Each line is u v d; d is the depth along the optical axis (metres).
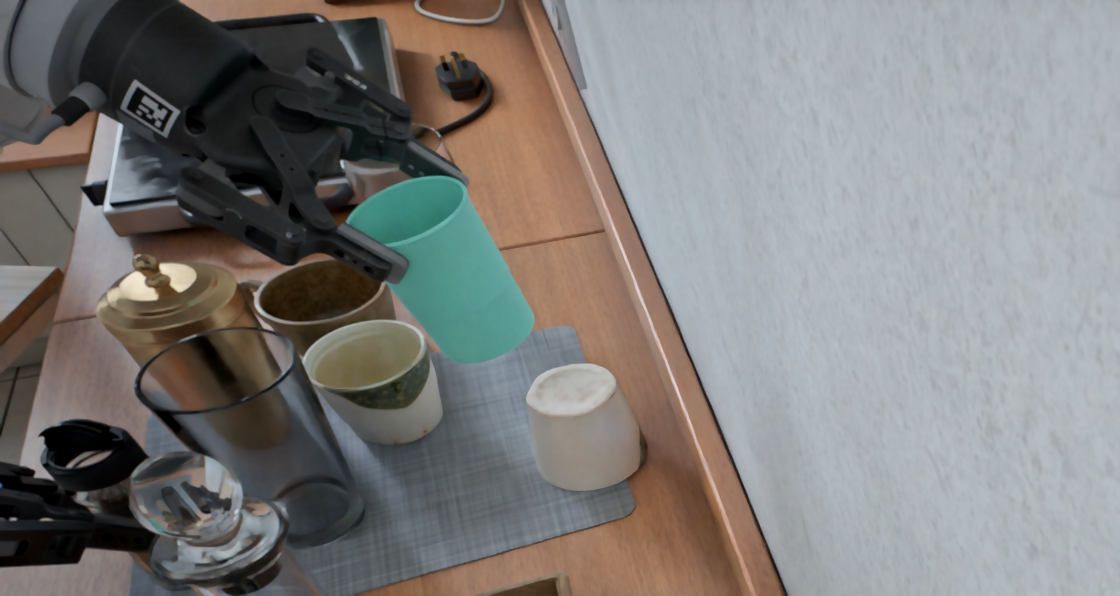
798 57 0.283
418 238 0.614
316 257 1.032
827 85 0.265
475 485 0.812
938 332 0.235
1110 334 0.159
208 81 0.573
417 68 1.321
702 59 0.416
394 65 1.250
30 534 0.615
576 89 1.140
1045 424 0.191
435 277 0.635
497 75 1.312
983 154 0.186
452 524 0.783
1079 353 0.170
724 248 0.501
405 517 0.789
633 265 0.908
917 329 0.249
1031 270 0.179
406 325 0.838
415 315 0.664
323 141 0.618
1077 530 0.191
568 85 1.145
